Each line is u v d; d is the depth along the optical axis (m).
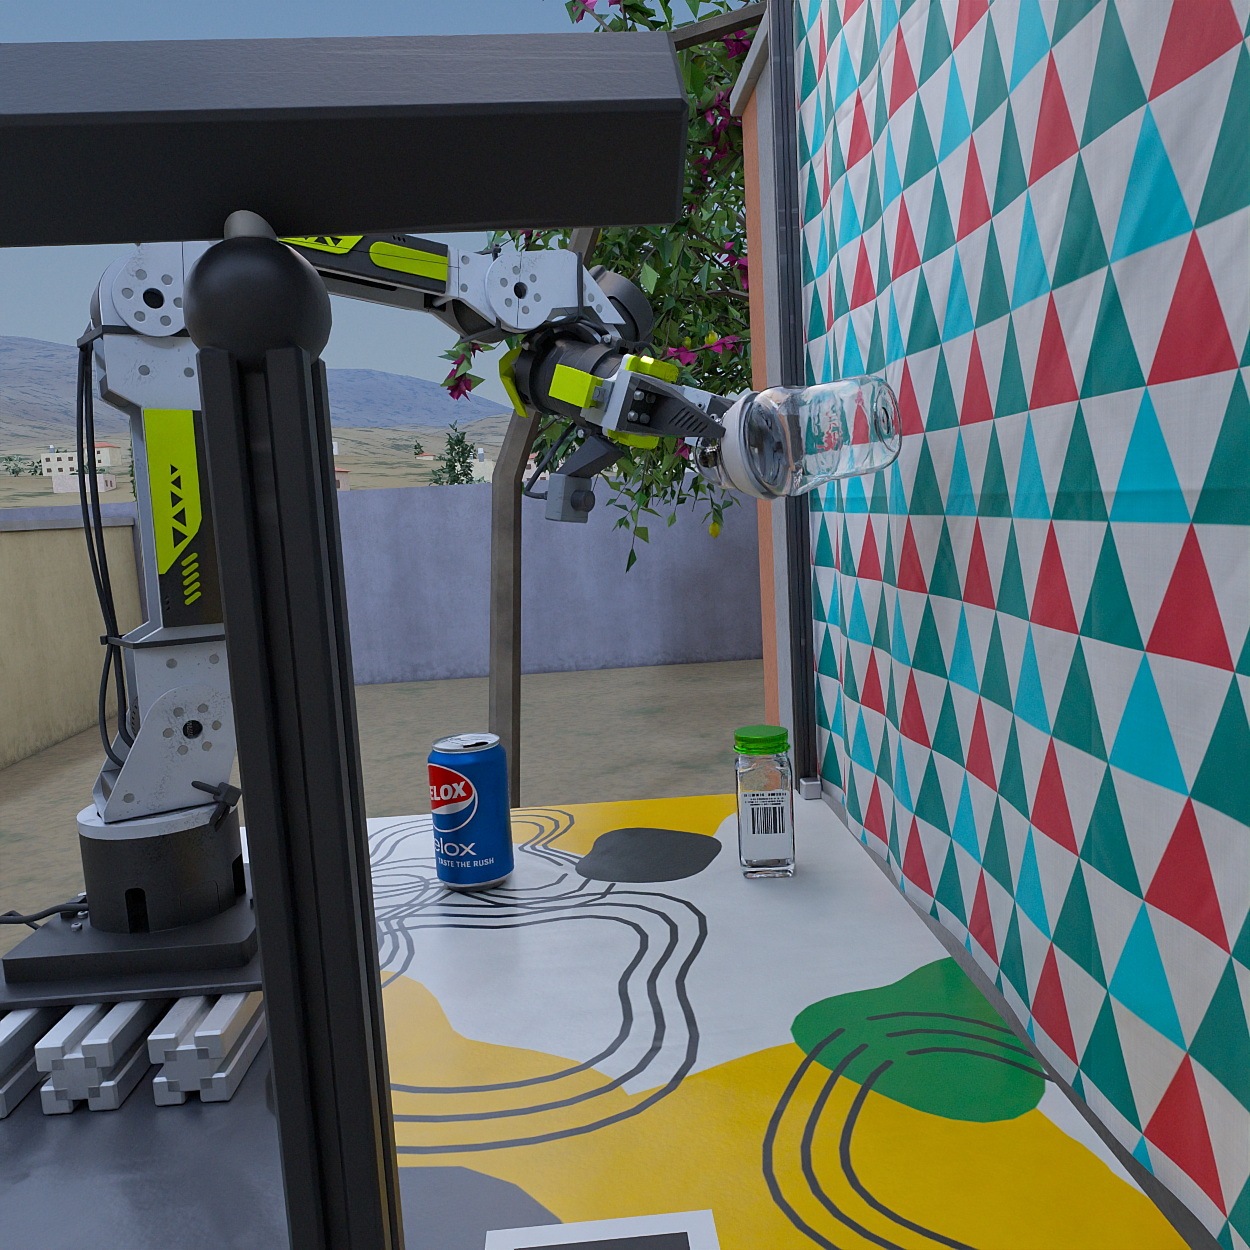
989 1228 0.421
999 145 0.544
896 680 0.765
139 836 0.614
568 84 0.187
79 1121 0.534
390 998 0.650
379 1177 0.215
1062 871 0.511
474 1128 0.509
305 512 0.196
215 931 0.618
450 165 0.190
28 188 0.186
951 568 0.657
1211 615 0.384
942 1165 0.462
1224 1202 0.400
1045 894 0.531
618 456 0.771
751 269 2.078
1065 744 0.499
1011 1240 0.414
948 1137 0.481
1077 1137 0.476
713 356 4.775
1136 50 0.403
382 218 0.198
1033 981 0.554
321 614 0.199
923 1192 0.445
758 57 1.818
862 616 0.852
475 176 0.193
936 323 0.653
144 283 0.602
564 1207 0.448
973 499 0.612
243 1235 0.442
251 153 0.185
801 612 1.020
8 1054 0.544
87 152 0.182
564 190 0.197
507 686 2.590
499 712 2.598
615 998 0.634
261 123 0.180
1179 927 0.418
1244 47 0.344
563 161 0.192
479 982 0.666
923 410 0.681
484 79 0.187
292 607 0.198
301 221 0.197
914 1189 0.447
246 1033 0.583
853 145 0.799
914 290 0.681
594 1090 0.536
